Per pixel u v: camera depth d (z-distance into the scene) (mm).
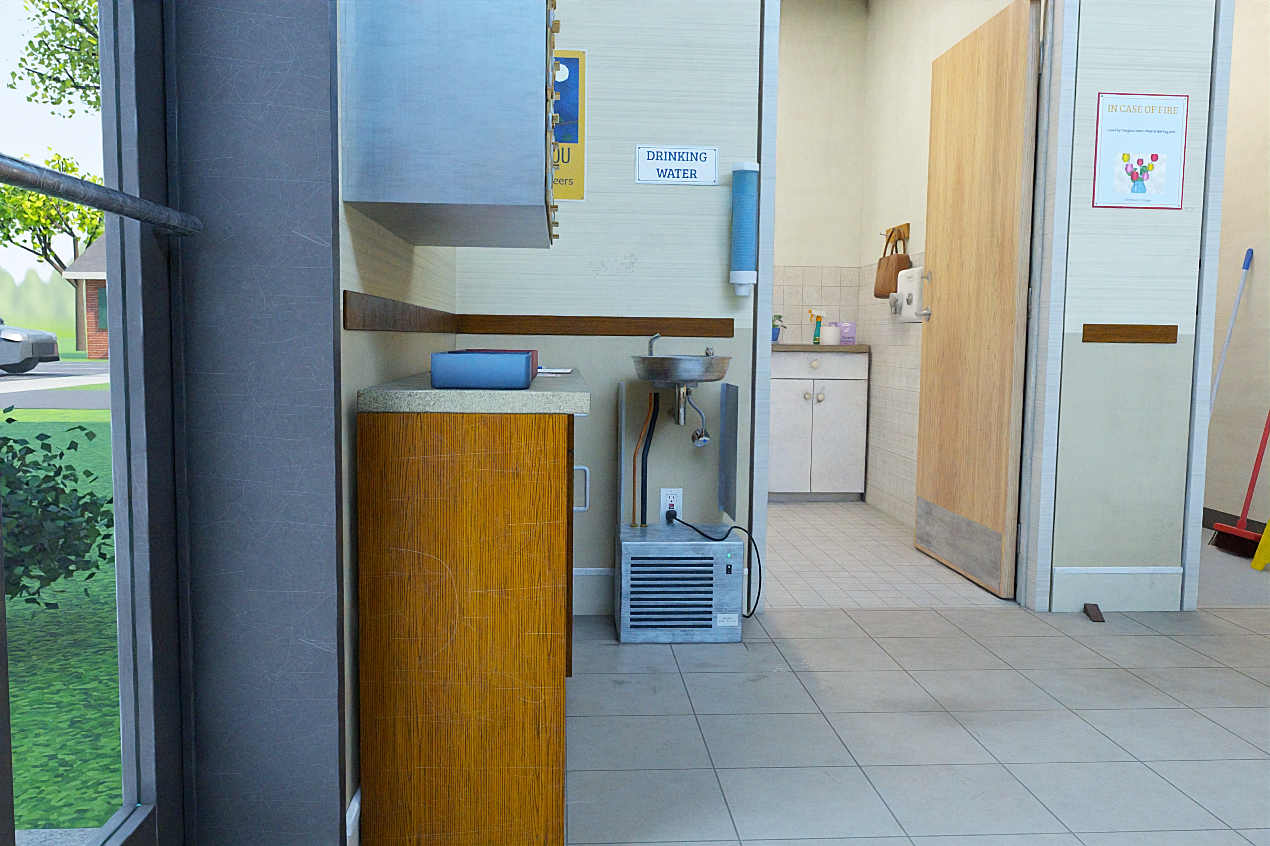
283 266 1414
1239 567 4128
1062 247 3294
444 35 1520
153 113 1338
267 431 1432
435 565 1590
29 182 903
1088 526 3397
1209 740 2314
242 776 1473
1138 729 2374
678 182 3196
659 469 3276
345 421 1566
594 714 2422
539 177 1548
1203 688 2665
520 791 1632
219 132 1392
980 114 3745
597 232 3196
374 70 1517
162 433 1376
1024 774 2118
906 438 4997
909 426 4955
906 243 5017
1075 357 3342
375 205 1576
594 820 1891
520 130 1540
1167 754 2232
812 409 5561
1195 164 3314
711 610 2993
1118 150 3287
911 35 4966
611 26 3143
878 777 2094
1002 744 2275
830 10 5667
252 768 1473
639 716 2413
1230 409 4831
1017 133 3439
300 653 1463
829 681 2679
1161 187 3308
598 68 3152
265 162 1400
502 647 1609
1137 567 3408
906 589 3686
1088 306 3330
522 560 1599
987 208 3678
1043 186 3347
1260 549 4090
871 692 2600
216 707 1461
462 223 1812
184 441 1414
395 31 1514
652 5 3147
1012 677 2731
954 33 4420
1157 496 3405
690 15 3157
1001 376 3551
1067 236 3317
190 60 1381
